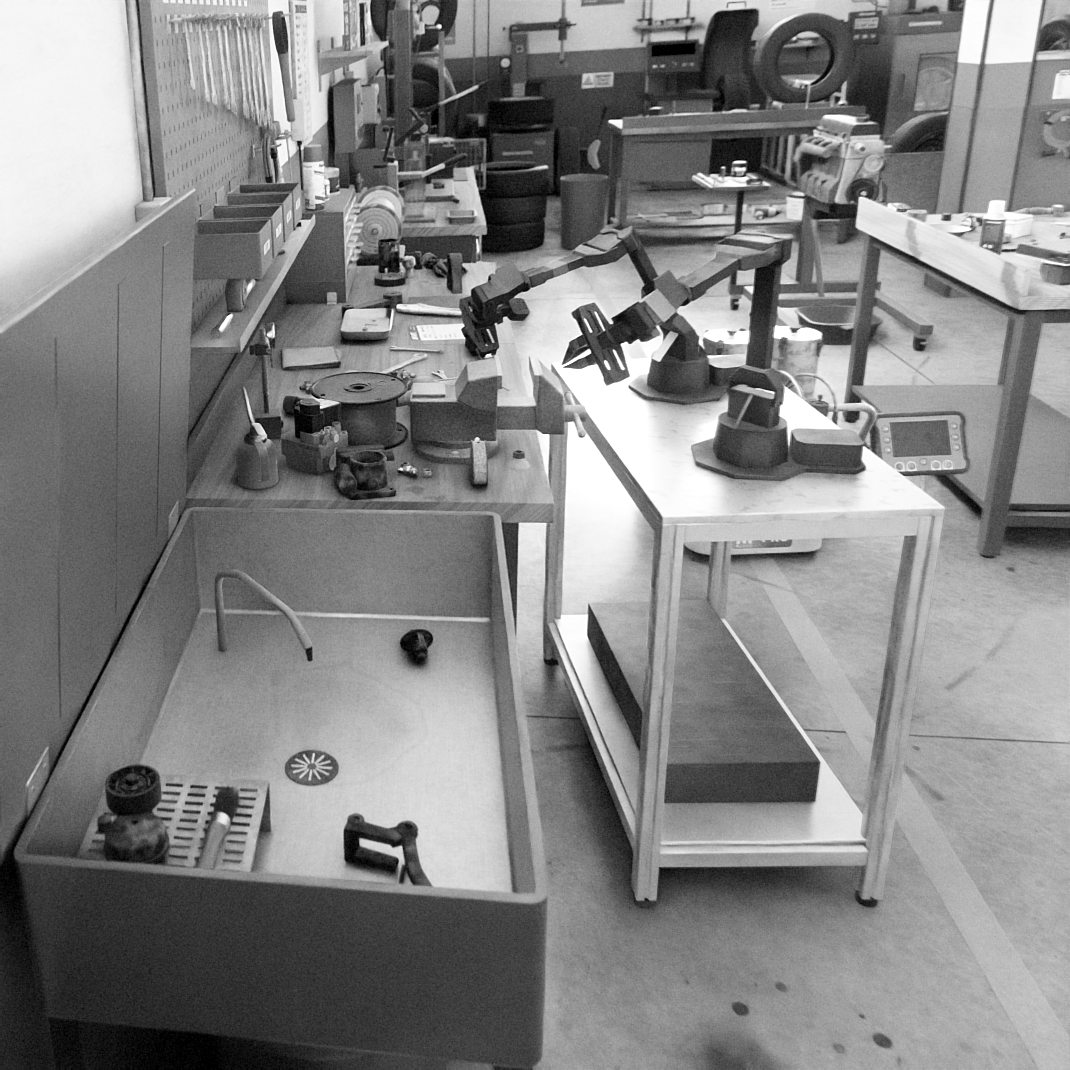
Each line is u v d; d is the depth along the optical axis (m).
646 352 5.595
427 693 1.718
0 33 1.260
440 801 1.480
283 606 1.645
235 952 1.126
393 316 3.185
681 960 2.048
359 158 5.186
